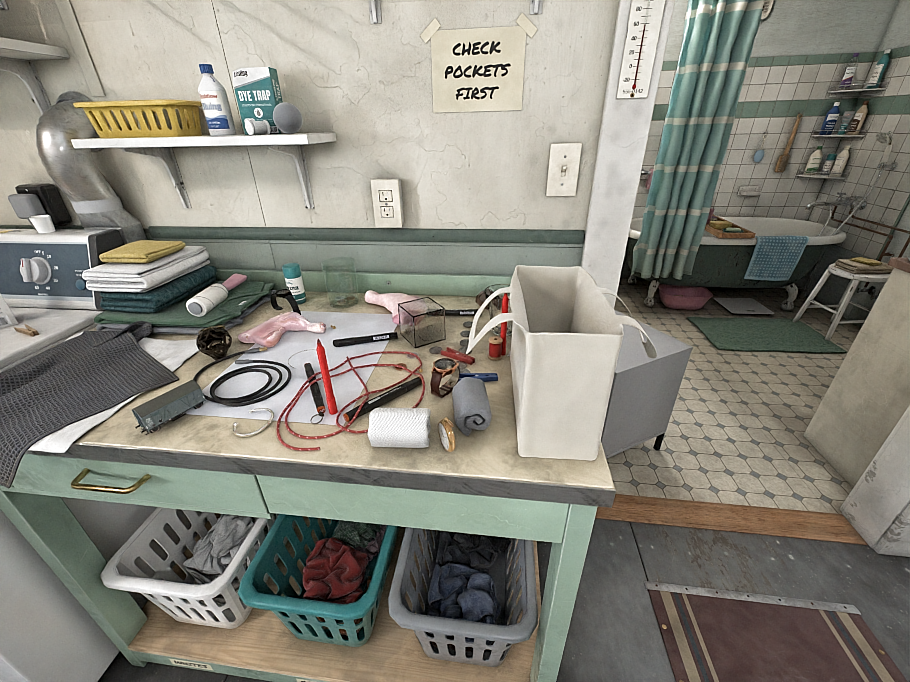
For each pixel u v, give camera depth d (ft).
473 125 2.984
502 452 1.892
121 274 2.929
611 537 4.674
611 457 5.777
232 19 2.861
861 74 9.222
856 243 9.298
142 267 3.002
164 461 1.990
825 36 9.013
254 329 2.916
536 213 3.227
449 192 3.237
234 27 2.883
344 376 2.491
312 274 3.691
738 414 6.547
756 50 9.281
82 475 2.247
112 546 3.554
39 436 2.038
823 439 5.707
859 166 9.317
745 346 8.399
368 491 2.071
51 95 3.282
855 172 9.408
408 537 3.352
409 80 2.898
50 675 3.095
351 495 2.105
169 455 1.962
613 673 3.530
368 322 3.165
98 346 2.773
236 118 3.179
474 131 3.002
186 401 2.146
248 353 2.773
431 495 2.022
